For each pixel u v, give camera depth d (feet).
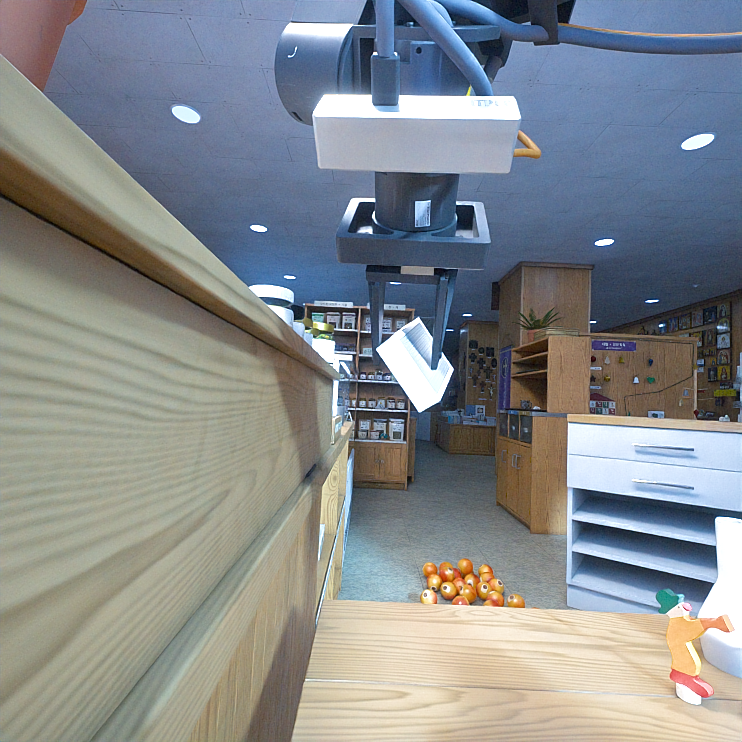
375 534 9.808
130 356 0.460
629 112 8.338
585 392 10.698
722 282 18.575
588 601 6.561
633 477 6.214
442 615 1.501
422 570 7.839
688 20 6.370
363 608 1.524
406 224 0.900
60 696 0.379
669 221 12.941
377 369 15.491
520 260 16.923
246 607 0.827
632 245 14.909
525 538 10.058
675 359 13.085
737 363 19.565
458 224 1.048
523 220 13.304
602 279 18.887
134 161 10.967
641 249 15.237
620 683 1.178
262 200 12.778
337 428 3.573
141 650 0.516
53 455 0.355
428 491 14.855
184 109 8.834
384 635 1.356
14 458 0.316
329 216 13.668
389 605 1.555
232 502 0.842
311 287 22.559
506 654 1.286
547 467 10.565
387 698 1.072
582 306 17.024
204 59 7.512
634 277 18.412
